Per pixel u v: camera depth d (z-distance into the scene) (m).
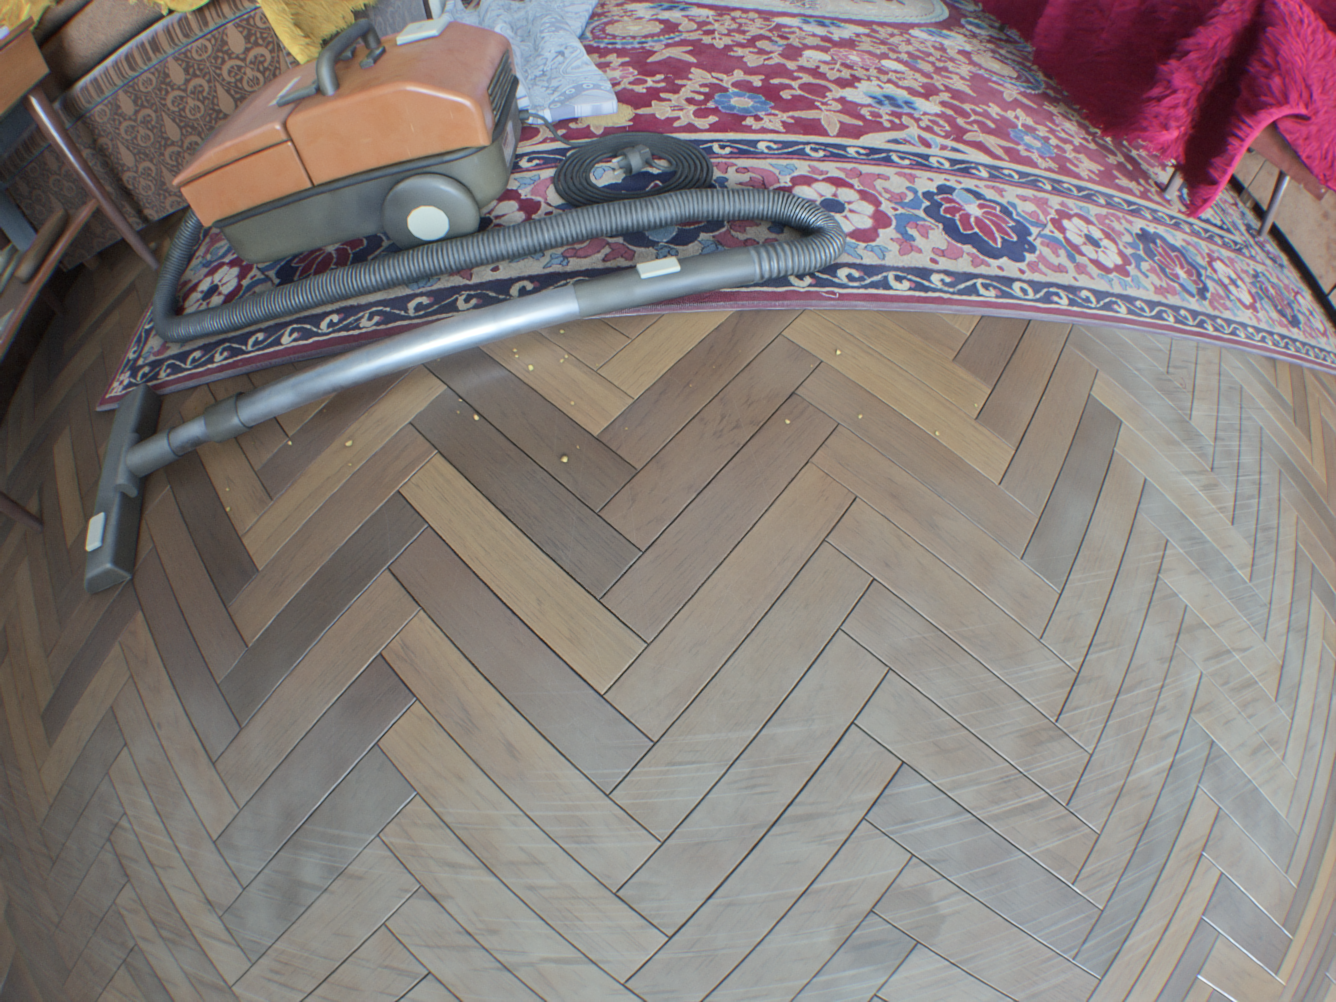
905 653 0.407
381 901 0.324
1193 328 0.573
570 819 0.359
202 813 0.337
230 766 0.359
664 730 0.387
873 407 0.502
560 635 0.416
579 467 0.476
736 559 0.441
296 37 0.452
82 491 0.477
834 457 0.479
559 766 0.375
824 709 0.391
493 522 0.455
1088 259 0.615
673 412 0.499
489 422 0.499
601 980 0.306
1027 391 0.514
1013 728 0.377
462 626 0.418
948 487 0.466
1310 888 0.240
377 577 0.436
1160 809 0.330
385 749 0.375
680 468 0.475
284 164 0.441
